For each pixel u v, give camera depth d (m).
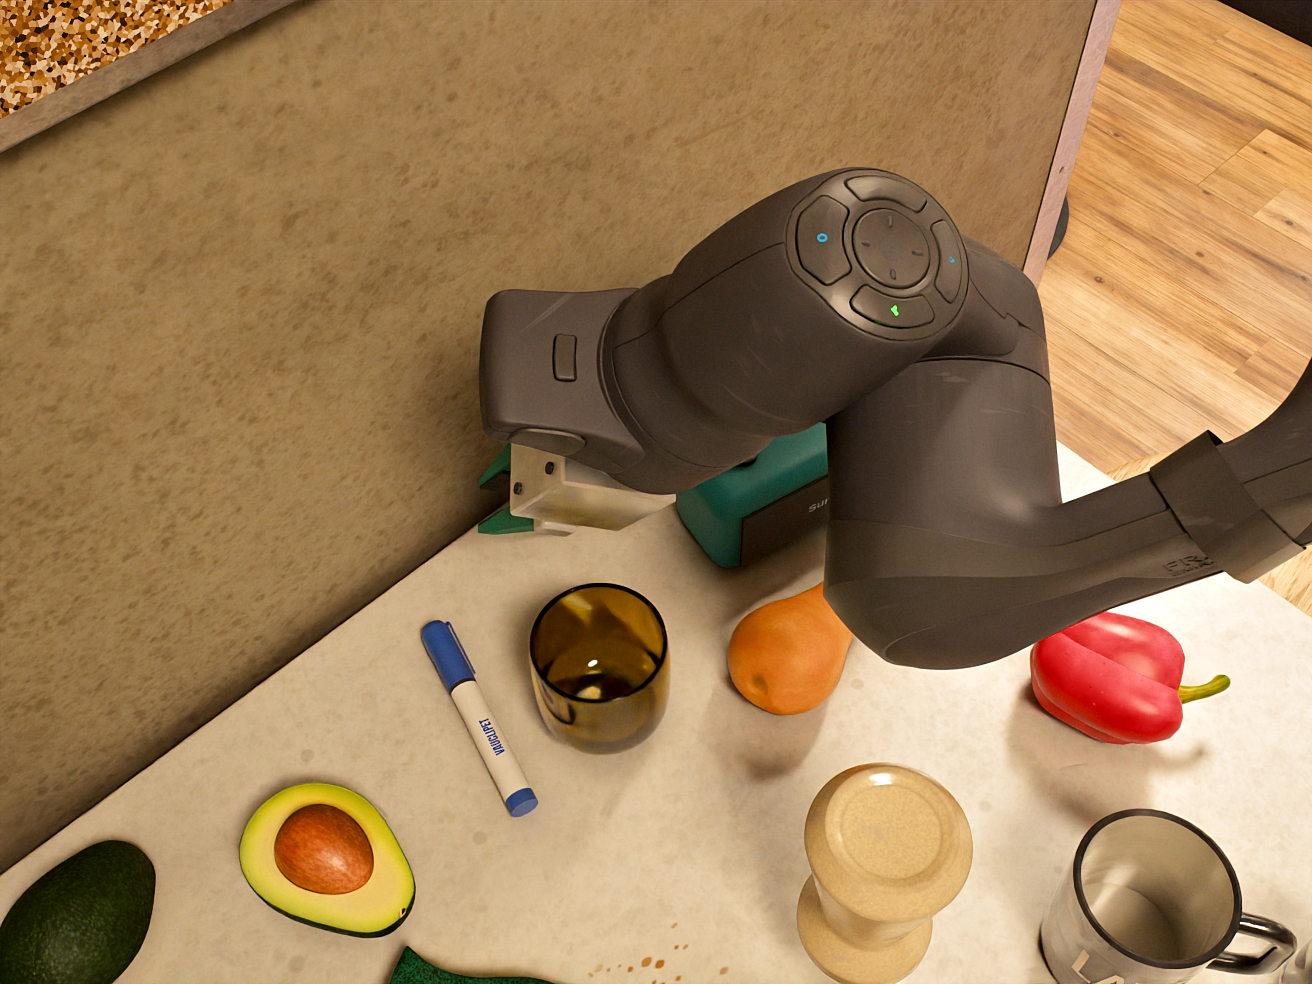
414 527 0.893
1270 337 1.985
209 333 0.668
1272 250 2.086
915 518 0.544
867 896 0.598
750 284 0.510
